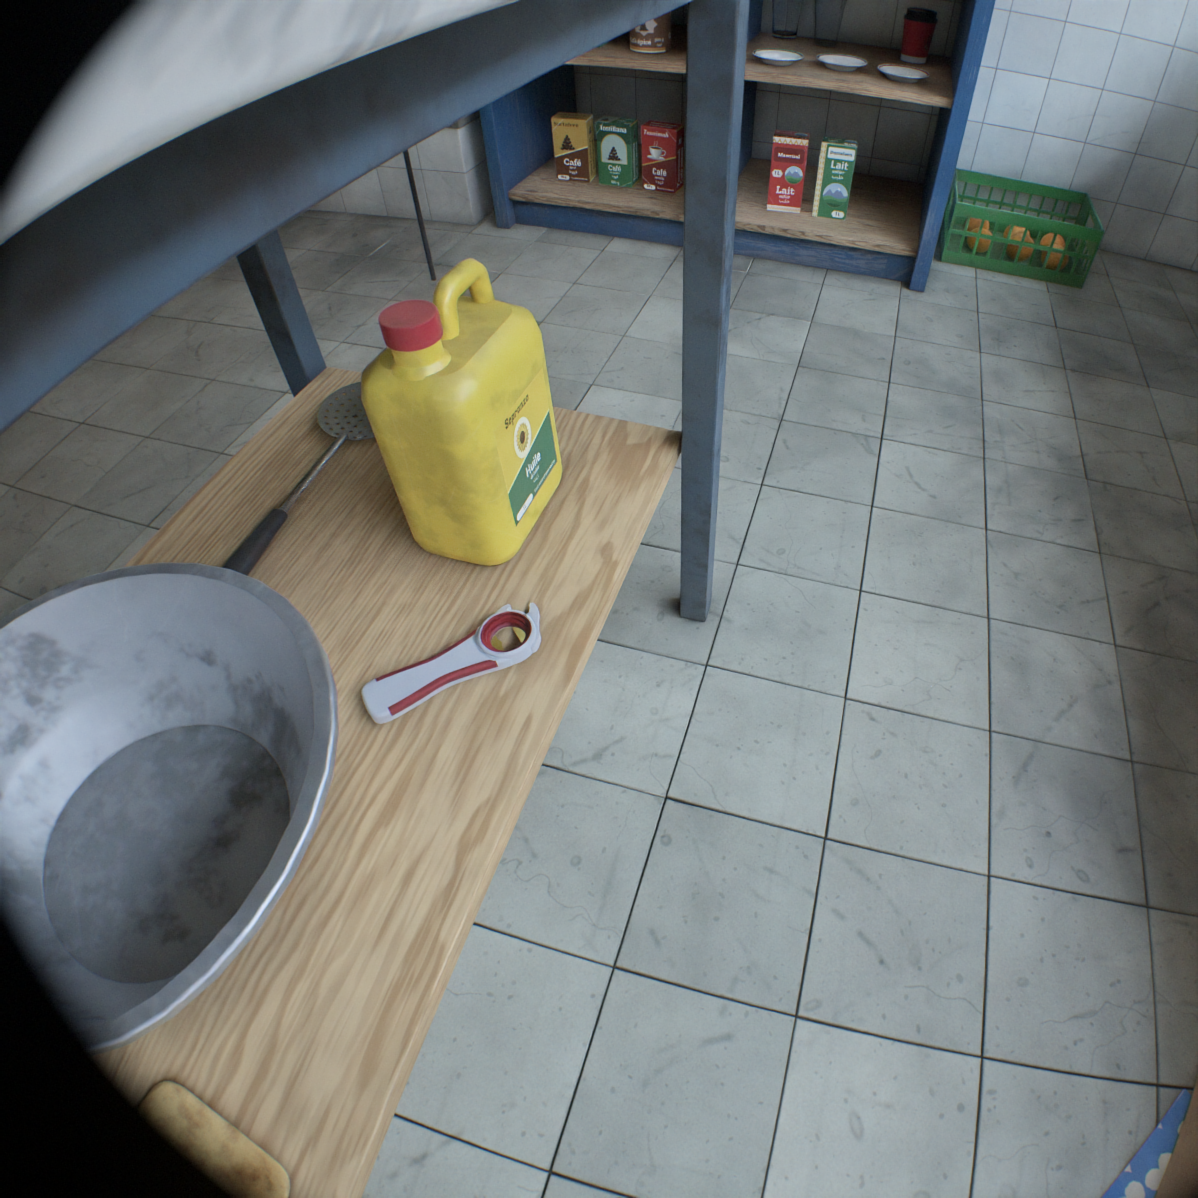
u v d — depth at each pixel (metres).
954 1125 0.630
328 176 0.162
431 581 0.654
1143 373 1.596
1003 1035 0.688
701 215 0.602
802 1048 0.677
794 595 1.080
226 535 0.679
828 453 1.320
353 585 0.646
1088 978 0.727
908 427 1.386
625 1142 0.612
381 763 0.530
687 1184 0.590
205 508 0.703
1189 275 2.010
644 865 0.804
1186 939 0.754
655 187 1.895
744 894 0.782
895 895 0.787
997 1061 0.676
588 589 0.657
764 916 0.766
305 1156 0.351
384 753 0.535
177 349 1.476
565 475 0.763
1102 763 0.909
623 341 1.548
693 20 0.491
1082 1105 0.639
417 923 0.453
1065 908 0.780
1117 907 0.780
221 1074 0.375
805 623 1.045
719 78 0.517
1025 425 1.414
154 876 0.451
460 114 0.208
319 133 0.155
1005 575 1.132
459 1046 0.659
